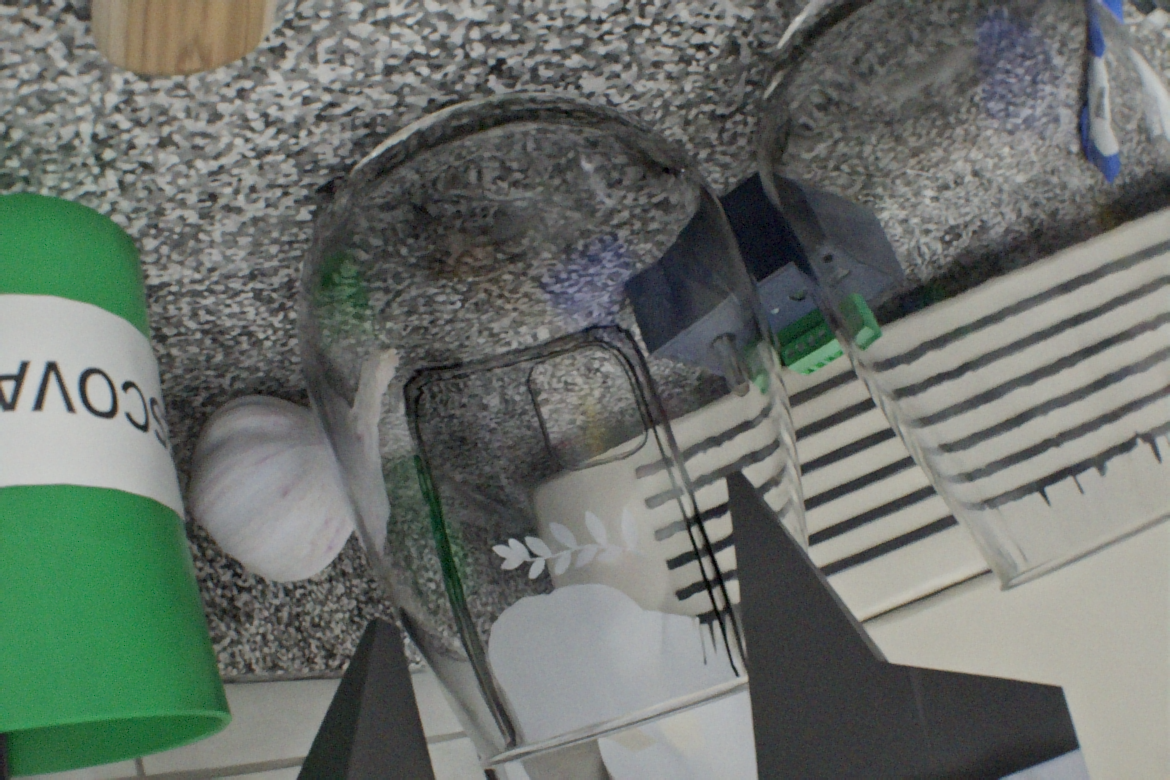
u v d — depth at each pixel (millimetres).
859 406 315
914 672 103
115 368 153
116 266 163
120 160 152
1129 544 270
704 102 196
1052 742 89
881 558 306
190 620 149
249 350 237
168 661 137
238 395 259
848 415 316
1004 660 283
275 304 221
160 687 133
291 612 319
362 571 367
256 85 149
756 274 231
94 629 126
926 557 299
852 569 309
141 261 184
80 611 126
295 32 140
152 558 144
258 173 172
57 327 143
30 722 113
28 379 135
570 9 156
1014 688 94
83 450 138
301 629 320
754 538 132
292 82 152
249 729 291
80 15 116
